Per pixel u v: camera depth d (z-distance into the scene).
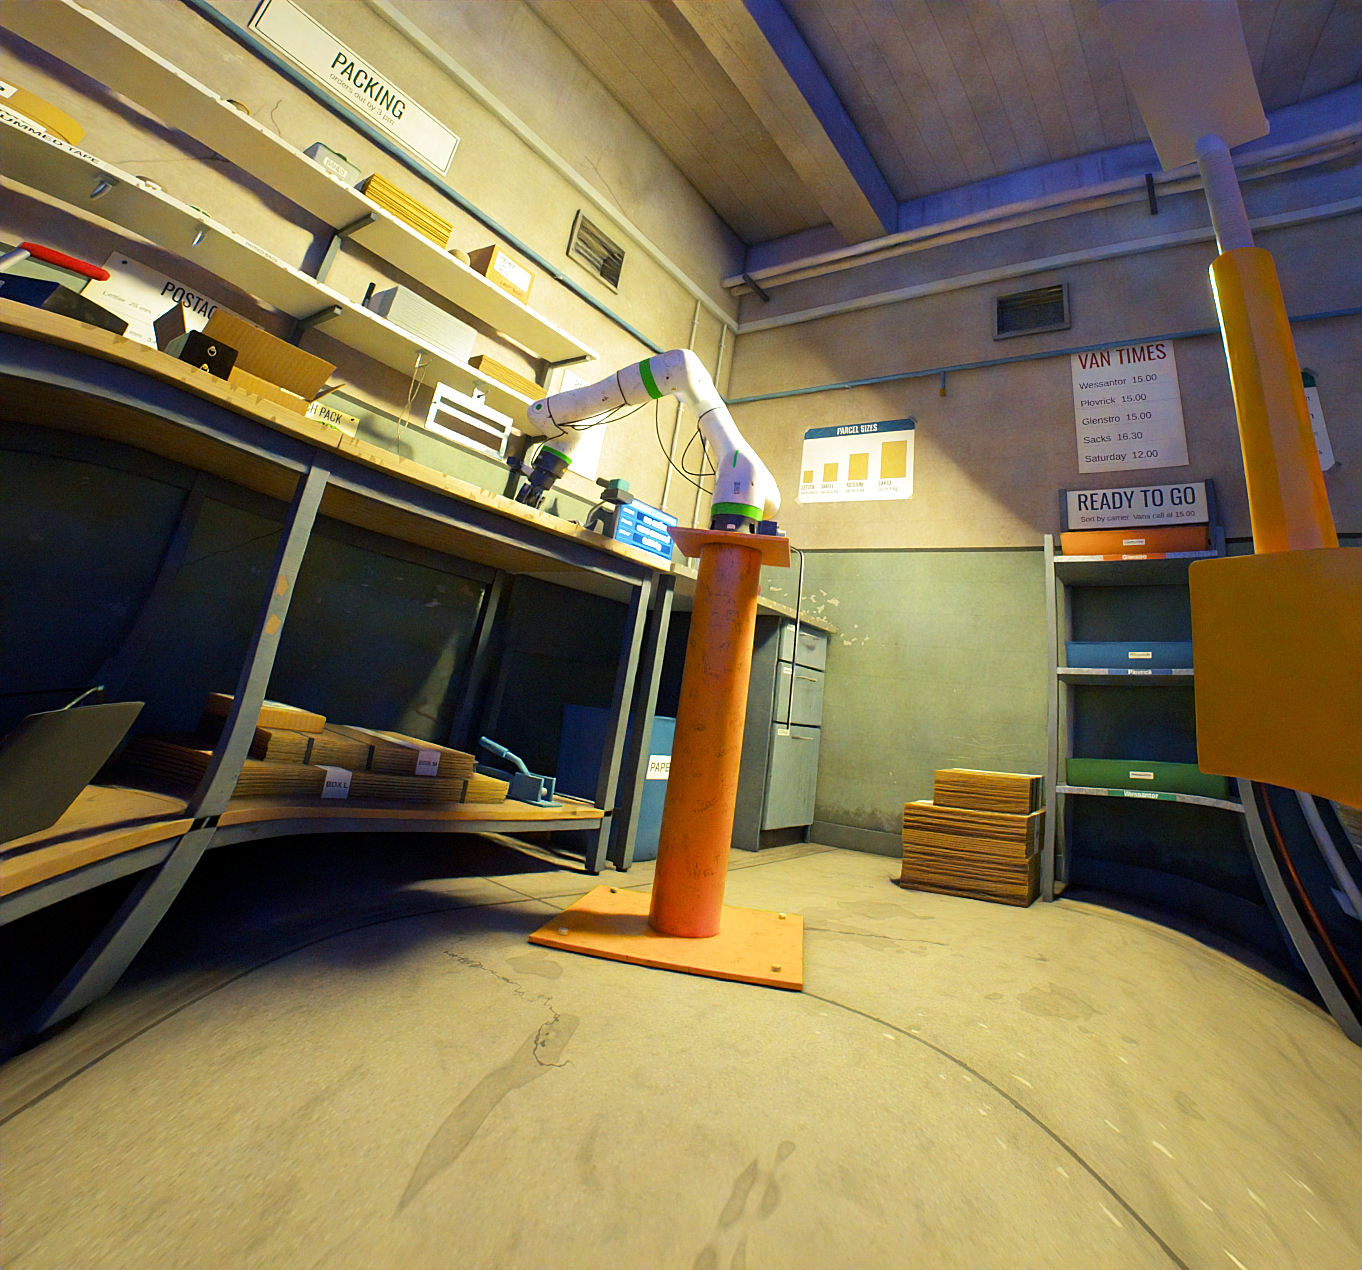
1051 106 3.260
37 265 1.603
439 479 1.555
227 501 1.795
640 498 3.372
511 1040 0.908
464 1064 0.866
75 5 1.538
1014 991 1.288
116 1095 0.930
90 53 1.628
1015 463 3.075
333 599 2.103
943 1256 0.779
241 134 1.787
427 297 2.513
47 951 1.259
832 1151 0.821
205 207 1.877
